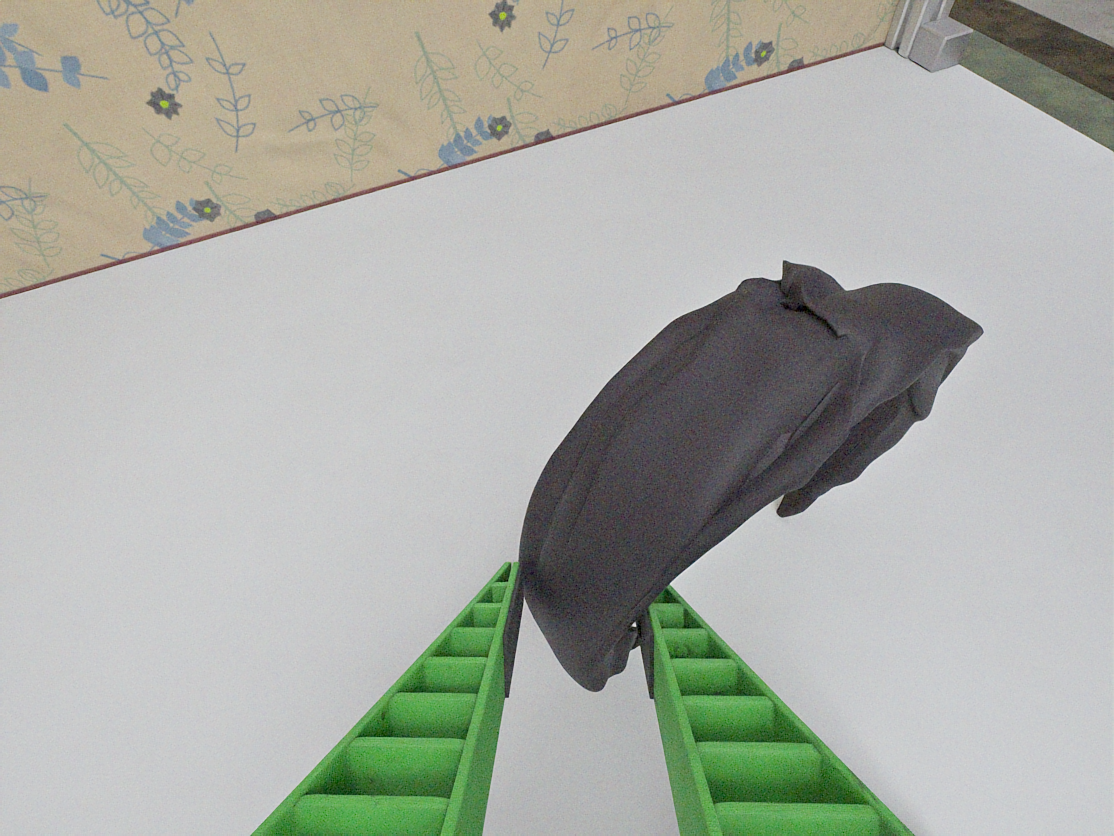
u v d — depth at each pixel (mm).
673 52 453
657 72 462
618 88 462
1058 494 260
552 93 448
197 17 345
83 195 399
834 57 502
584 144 469
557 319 358
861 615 240
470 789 88
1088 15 1989
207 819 223
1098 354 300
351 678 247
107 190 401
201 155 403
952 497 265
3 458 341
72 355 388
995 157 402
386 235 427
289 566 281
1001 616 234
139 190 408
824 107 462
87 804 230
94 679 259
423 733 106
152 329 394
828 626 239
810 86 482
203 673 255
